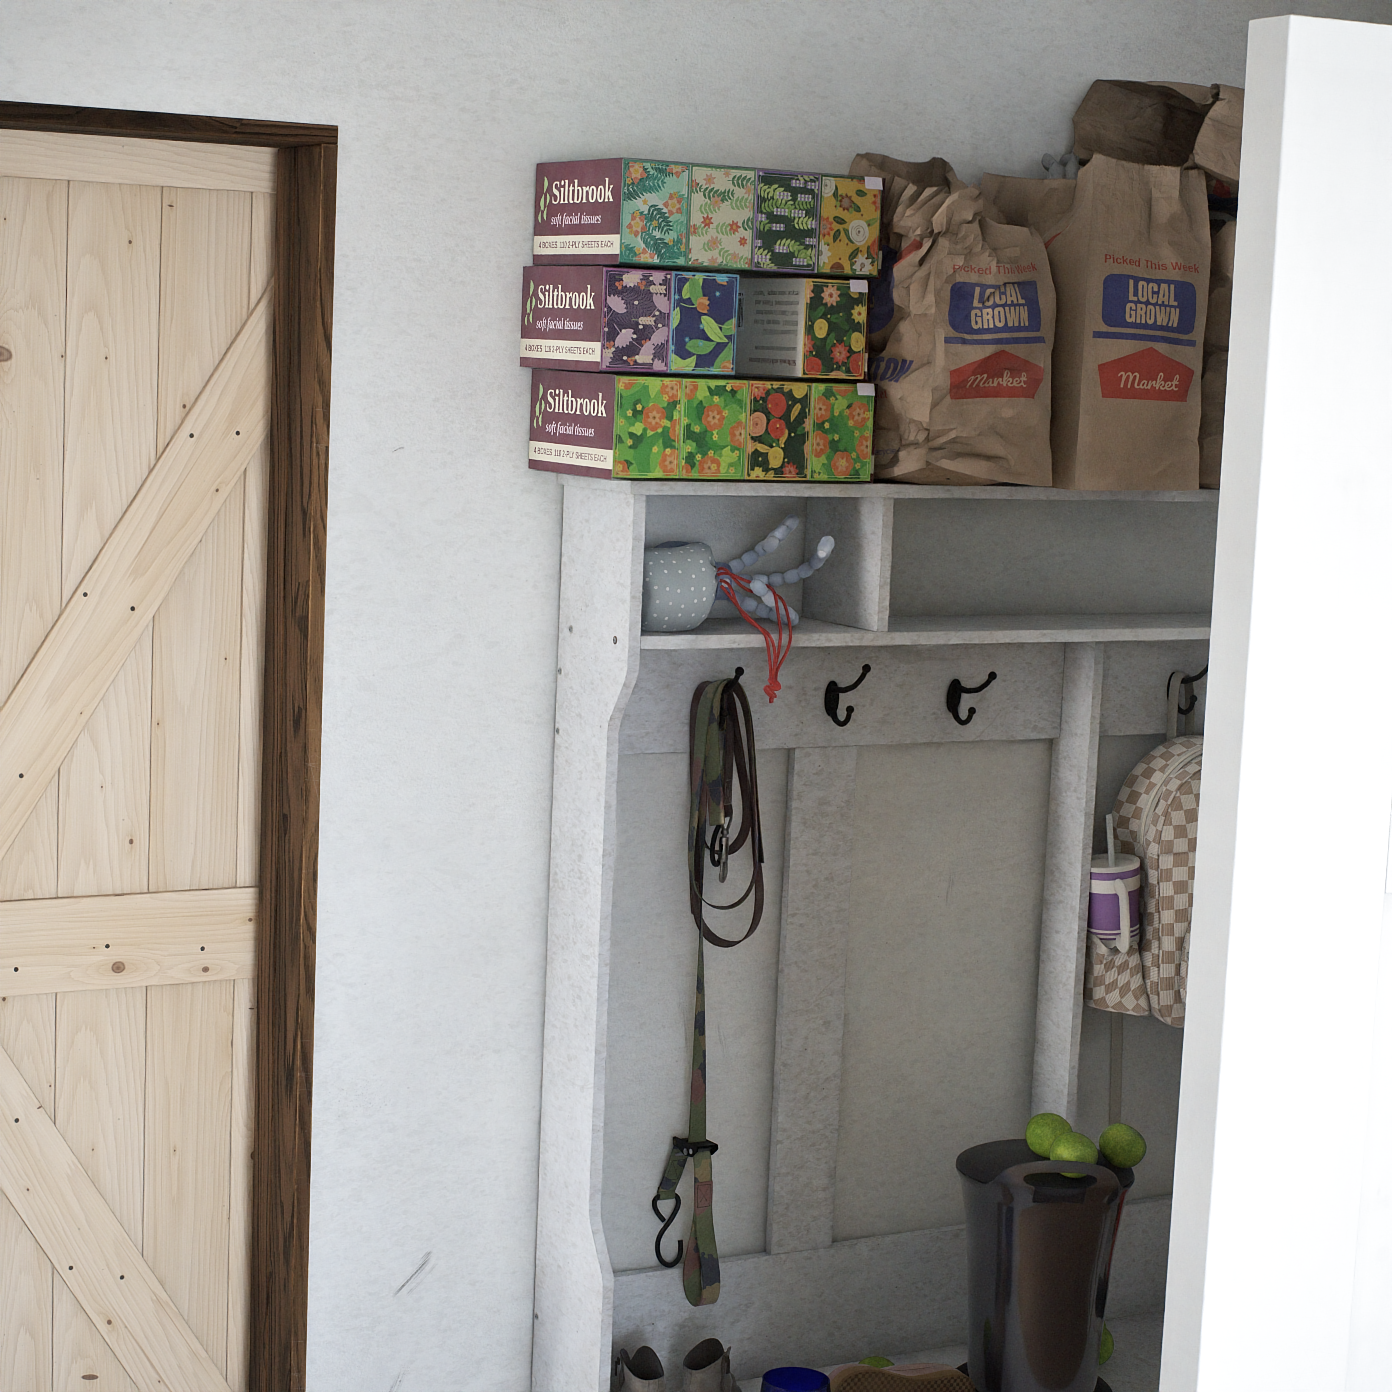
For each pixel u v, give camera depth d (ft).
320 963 11.028
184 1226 11.573
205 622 11.279
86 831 11.152
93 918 11.171
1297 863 5.275
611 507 10.883
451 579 11.086
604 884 11.044
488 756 11.265
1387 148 5.144
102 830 11.183
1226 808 5.242
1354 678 5.270
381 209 10.741
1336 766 5.281
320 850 10.965
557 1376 11.482
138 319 10.983
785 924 11.959
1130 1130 11.882
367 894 11.087
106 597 11.028
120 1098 11.366
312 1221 11.155
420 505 10.980
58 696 10.986
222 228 11.099
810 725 11.875
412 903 11.187
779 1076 12.034
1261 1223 5.354
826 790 11.958
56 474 10.905
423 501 10.984
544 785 11.404
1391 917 5.436
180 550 11.150
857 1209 12.434
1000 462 11.179
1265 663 5.187
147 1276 11.482
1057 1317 11.770
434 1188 11.400
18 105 10.007
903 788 12.258
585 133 11.114
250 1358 11.564
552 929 11.415
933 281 10.950
